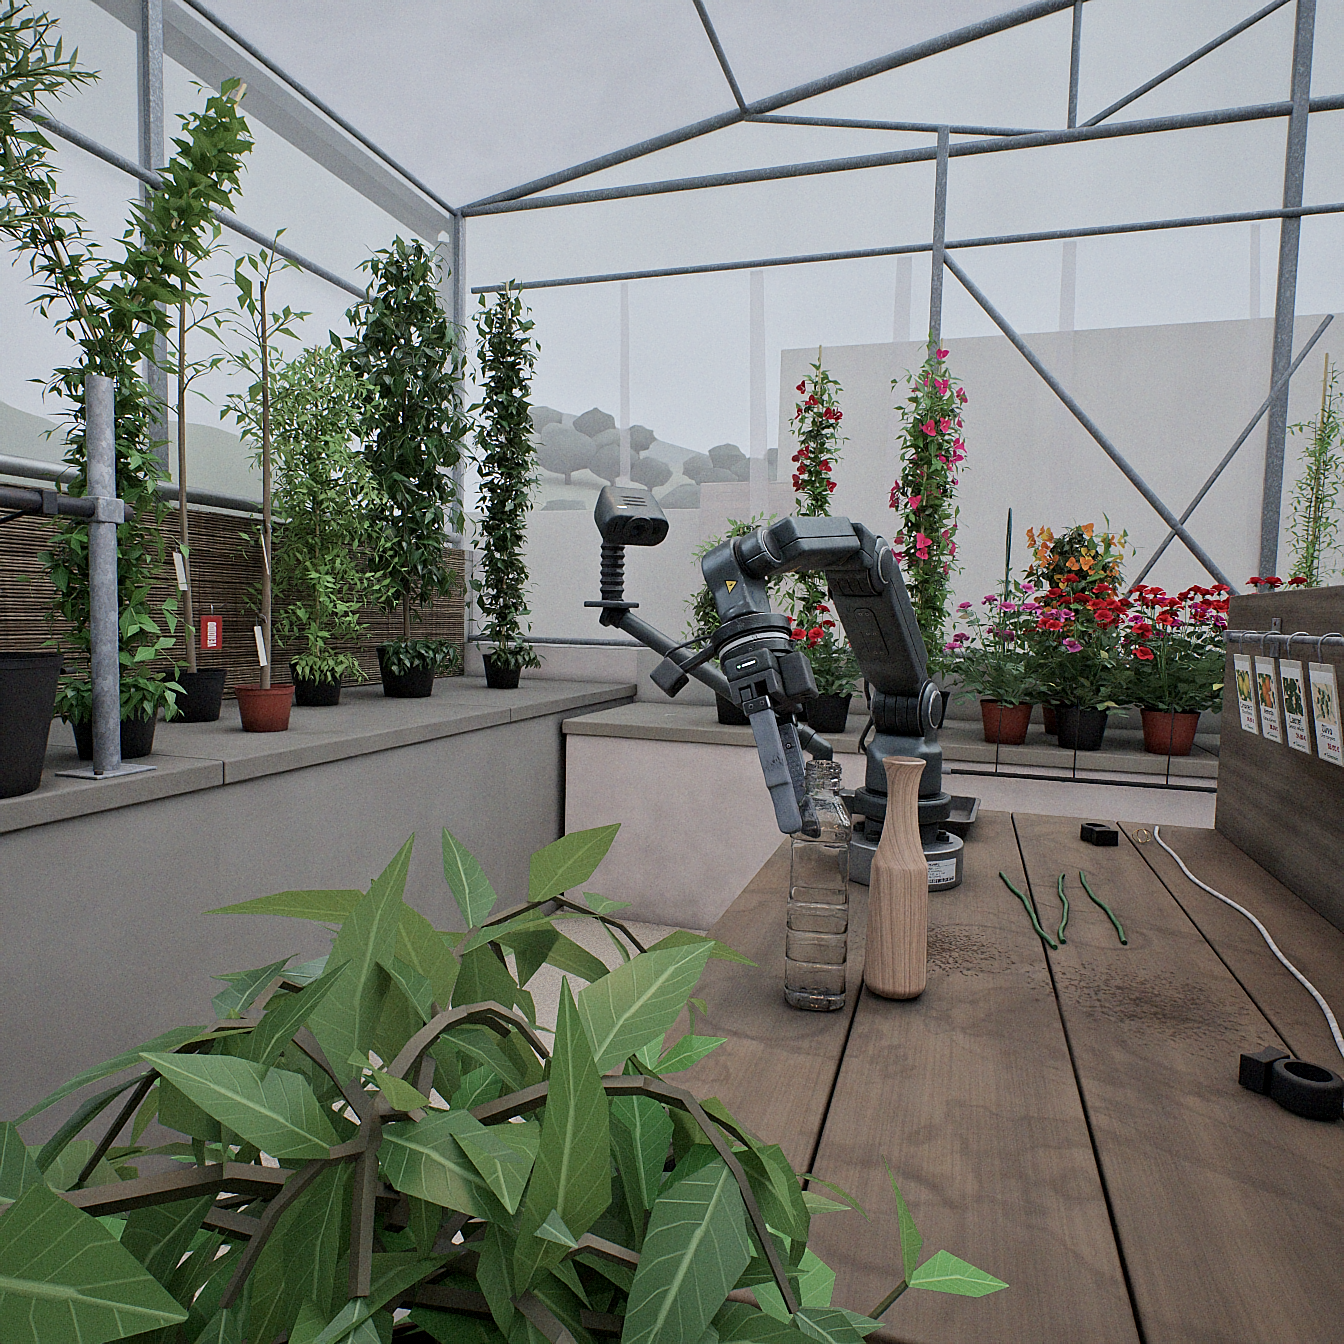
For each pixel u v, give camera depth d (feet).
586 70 11.257
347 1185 0.421
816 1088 1.933
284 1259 0.402
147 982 5.394
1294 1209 1.568
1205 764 8.676
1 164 4.938
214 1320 0.376
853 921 3.011
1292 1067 1.948
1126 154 11.168
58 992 4.856
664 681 2.541
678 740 10.289
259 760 6.118
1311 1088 1.850
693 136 12.778
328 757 6.788
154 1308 0.271
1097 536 10.326
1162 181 11.067
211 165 6.279
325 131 11.104
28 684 4.540
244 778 5.997
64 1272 0.288
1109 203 11.257
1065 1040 2.192
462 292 14.035
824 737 9.780
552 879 0.797
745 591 2.505
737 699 2.371
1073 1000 2.420
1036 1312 1.318
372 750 7.295
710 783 10.249
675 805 10.393
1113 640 9.005
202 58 9.321
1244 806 4.091
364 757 7.273
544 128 12.274
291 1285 0.395
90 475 5.126
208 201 6.545
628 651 13.207
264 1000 0.601
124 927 5.226
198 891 5.729
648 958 0.608
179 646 8.918
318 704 9.138
